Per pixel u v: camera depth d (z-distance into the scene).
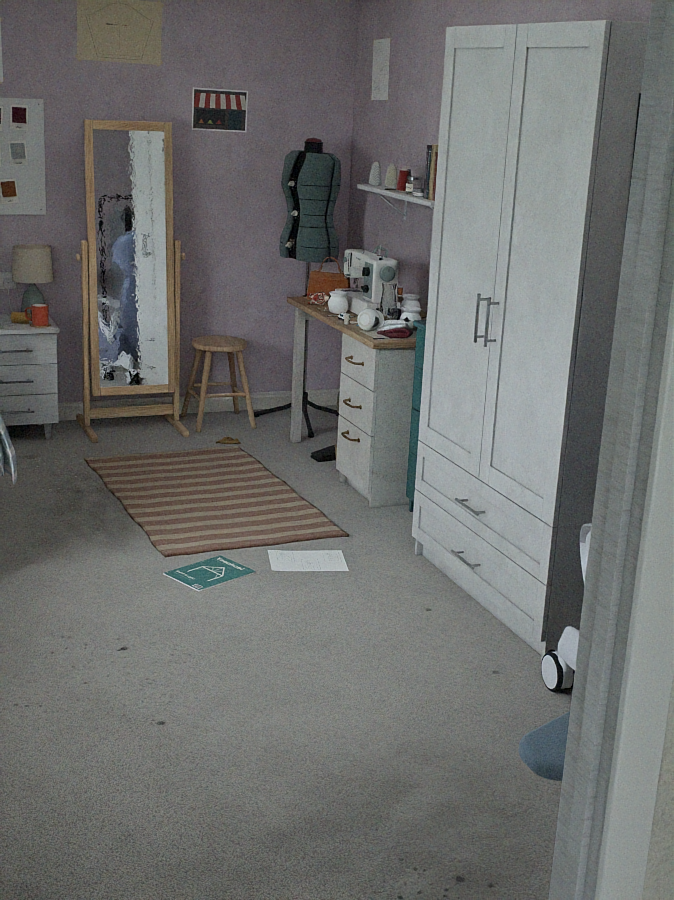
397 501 5.420
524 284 3.929
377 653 4.018
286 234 6.312
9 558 4.637
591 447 3.819
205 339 6.472
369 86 6.372
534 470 3.949
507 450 4.105
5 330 5.825
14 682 3.712
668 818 1.476
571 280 3.659
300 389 6.201
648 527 1.315
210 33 6.189
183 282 6.514
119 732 3.463
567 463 3.802
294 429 6.254
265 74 6.355
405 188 5.708
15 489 5.389
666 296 1.268
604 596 1.391
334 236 6.273
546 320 3.820
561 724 1.862
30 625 4.094
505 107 3.950
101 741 3.412
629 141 3.550
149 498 5.341
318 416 6.792
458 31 4.210
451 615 4.334
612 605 1.382
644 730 1.399
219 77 6.271
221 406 6.786
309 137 6.542
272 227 6.611
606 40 3.429
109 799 3.144
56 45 5.932
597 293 3.661
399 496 5.417
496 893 2.853
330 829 3.065
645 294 1.281
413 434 5.223
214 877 2.860
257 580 4.550
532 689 3.830
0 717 3.510
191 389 6.573
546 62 3.721
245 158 6.444
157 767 3.298
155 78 6.152
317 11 6.361
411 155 5.962
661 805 1.465
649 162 1.260
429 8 5.679
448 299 4.433
